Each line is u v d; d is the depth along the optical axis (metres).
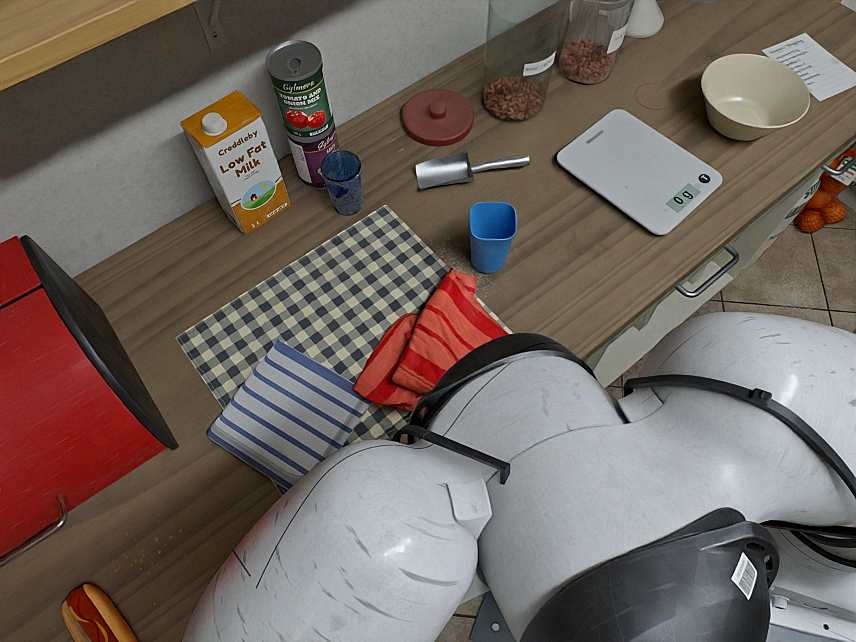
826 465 0.268
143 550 0.716
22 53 0.448
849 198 2.038
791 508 0.284
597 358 1.052
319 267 0.899
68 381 0.662
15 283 0.677
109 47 0.712
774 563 0.261
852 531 0.303
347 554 0.252
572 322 0.851
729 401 0.269
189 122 0.779
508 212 0.836
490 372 0.338
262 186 0.879
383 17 0.948
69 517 0.735
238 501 0.741
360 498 0.262
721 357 0.278
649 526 0.247
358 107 1.055
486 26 1.123
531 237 0.921
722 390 0.267
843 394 0.269
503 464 0.281
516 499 0.275
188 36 0.765
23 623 0.681
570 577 0.243
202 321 0.859
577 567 0.243
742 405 0.266
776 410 0.256
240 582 0.280
